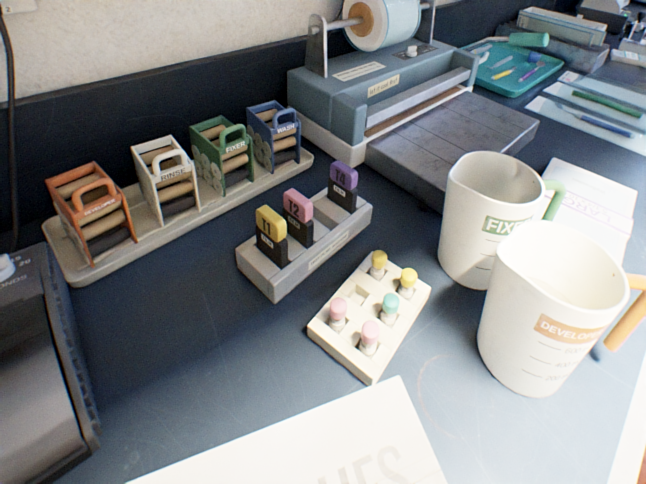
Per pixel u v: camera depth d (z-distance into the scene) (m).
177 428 0.316
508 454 0.320
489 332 0.363
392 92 0.714
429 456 0.232
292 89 0.661
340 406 0.251
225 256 0.464
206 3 0.551
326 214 0.493
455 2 1.038
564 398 0.360
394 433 0.241
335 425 0.242
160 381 0.344
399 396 0.259
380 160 0.601
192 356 0.364
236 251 0.436
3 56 0.414
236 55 0.599
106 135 0.506
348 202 0.496
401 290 0.418
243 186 0.562
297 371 0.361
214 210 0.503
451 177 0.410
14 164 0.439
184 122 0.581
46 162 0.468
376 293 0.418
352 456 0.230
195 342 0.375
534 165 0.684
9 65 0.401
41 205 0.484
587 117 0.835
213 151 0.509
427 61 0.760
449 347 0.392
